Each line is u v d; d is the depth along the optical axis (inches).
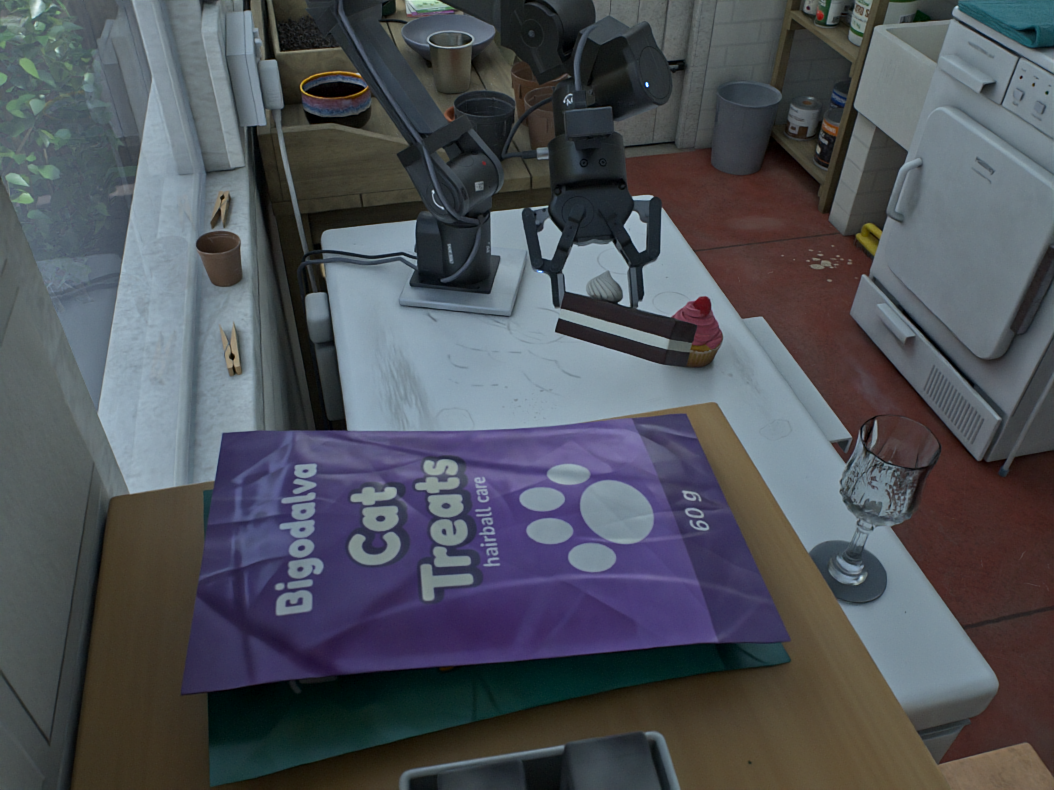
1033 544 75.25
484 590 9.13
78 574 9.84
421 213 41.90
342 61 57.25
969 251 77.27
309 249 51.92
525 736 8.85
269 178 47.70
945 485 80.19
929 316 86.20
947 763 24.71
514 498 10.14
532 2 32.21
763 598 9.46
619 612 9.11
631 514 10.09
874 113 100.37
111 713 8.95
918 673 28.11
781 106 128.36
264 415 33.60
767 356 40.12
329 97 55.86
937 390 85.26
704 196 119.11
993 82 73.17
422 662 8.55
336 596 8.90
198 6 39.11
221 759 8.15
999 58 72.51
